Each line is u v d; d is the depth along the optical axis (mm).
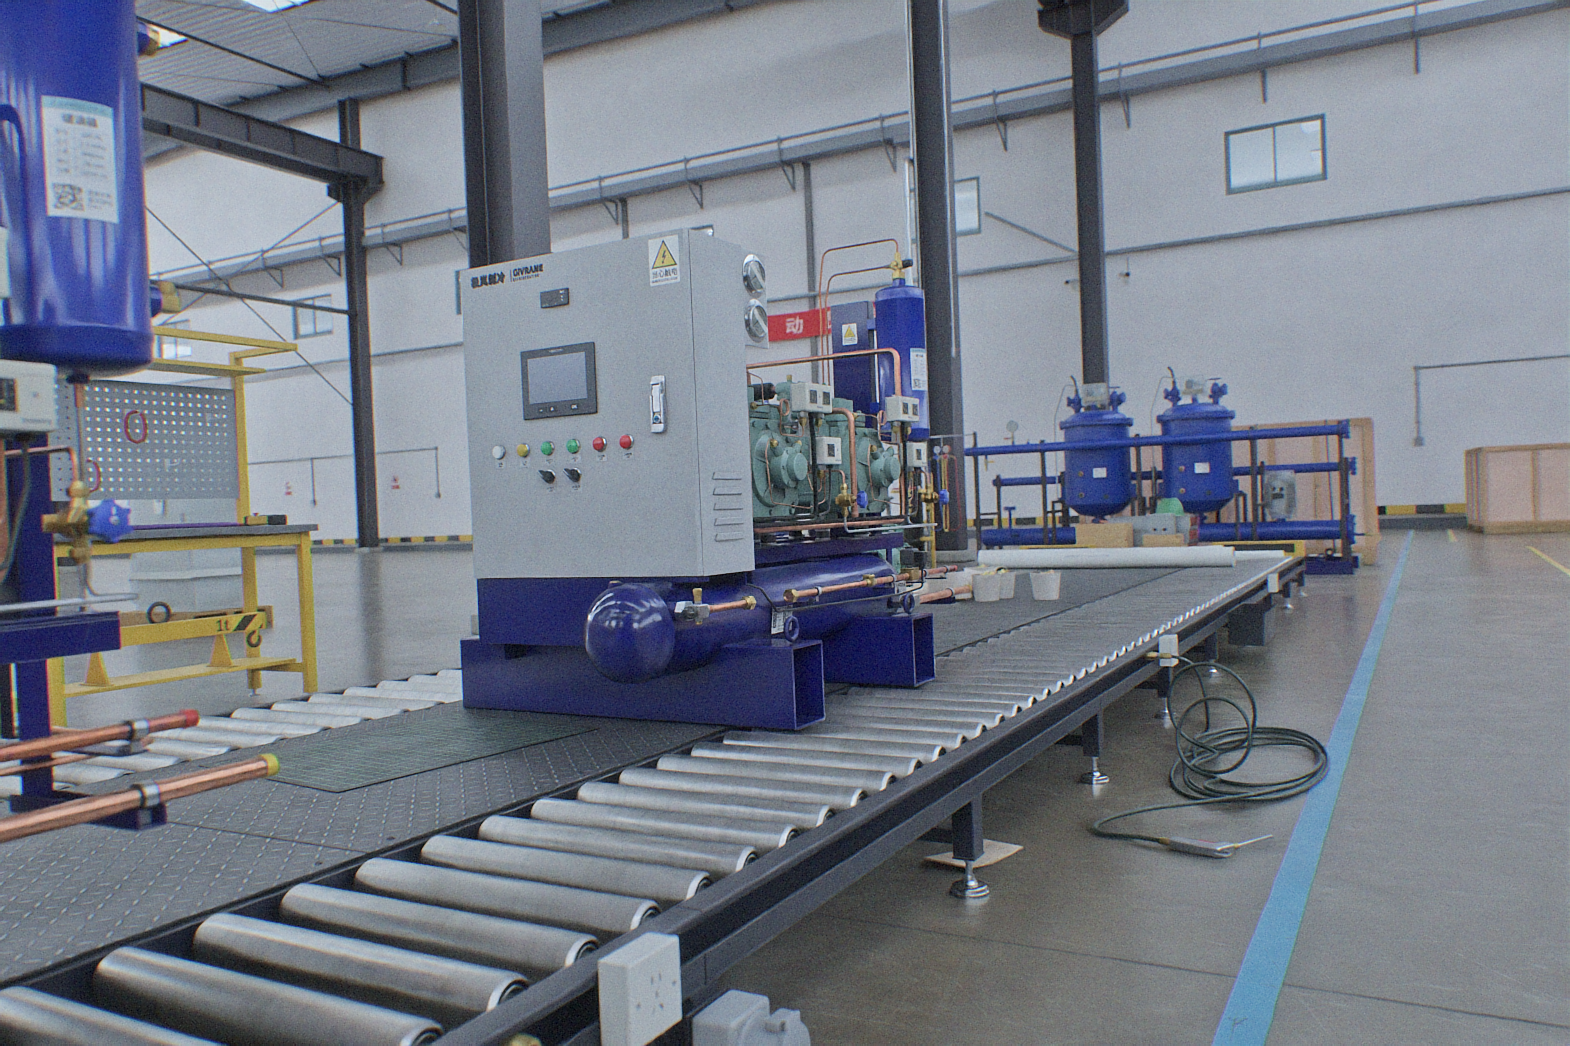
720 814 1766
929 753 2088
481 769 2060
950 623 4207
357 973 1184
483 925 1269
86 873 1522
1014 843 2400
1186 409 9963
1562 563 9559
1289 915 1933
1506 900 1963
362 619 8735
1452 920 1884
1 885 1484
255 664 4686
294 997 1091
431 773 2044
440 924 1291
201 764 2203
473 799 1841
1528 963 1705
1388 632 5567
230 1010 1106
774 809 1730
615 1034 1130
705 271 2328
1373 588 7954
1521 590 7392
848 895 2121
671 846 1551
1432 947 1778
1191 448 9929
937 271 13680
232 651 6807
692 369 2279
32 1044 1064
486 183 7345
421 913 1315
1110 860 2263
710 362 2334
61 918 1346
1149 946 1826
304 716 2734
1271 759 3053
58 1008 1086
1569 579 8046
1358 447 10390
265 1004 1093
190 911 1353
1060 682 2783
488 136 7323
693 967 1287
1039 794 2788
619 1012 1127
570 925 1333
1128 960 1774
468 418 2574
